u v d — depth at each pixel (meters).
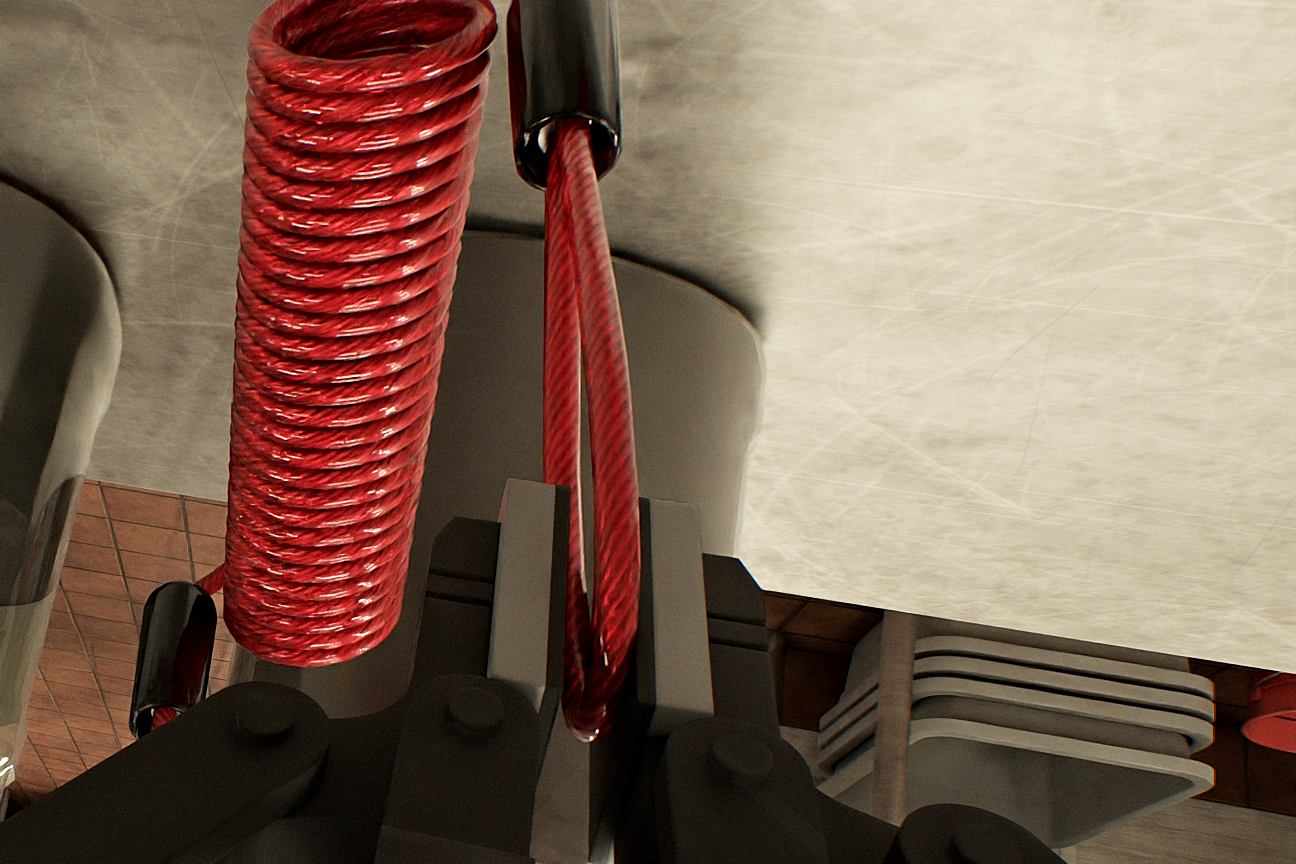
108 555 3.287
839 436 0.436
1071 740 2.307
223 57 0.342
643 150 0.342
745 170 0.342
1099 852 2.805
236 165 0.377
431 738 0.138
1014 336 0.378
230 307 0.439
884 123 0.321
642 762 0.146
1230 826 2.804
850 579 0.519
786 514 0.486
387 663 0.343
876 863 0.135
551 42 0.206
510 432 0.359
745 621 0.161
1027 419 0.410
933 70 0.305
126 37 0.343
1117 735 2.329
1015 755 2.788
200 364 0.474
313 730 0.139
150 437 0.531
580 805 0.333
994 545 0.477
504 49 0.322
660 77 0.321
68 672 4.202
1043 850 0.131
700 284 0.383
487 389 0.363
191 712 0.140
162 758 0.135
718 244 0.367
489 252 0.373
